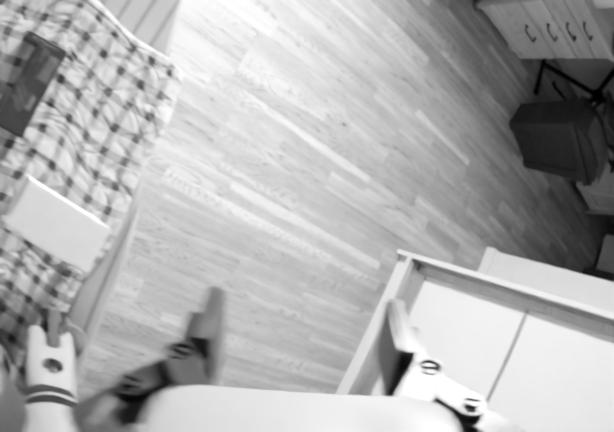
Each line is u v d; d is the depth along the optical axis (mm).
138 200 585
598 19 1705
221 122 1559
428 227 2186
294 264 1811
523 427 1389
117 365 1490
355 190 1911
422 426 134
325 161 1809
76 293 554
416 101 2020
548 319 1498
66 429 316
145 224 1477
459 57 2139
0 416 203
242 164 1627
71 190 533
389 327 199
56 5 477
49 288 534
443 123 2136
